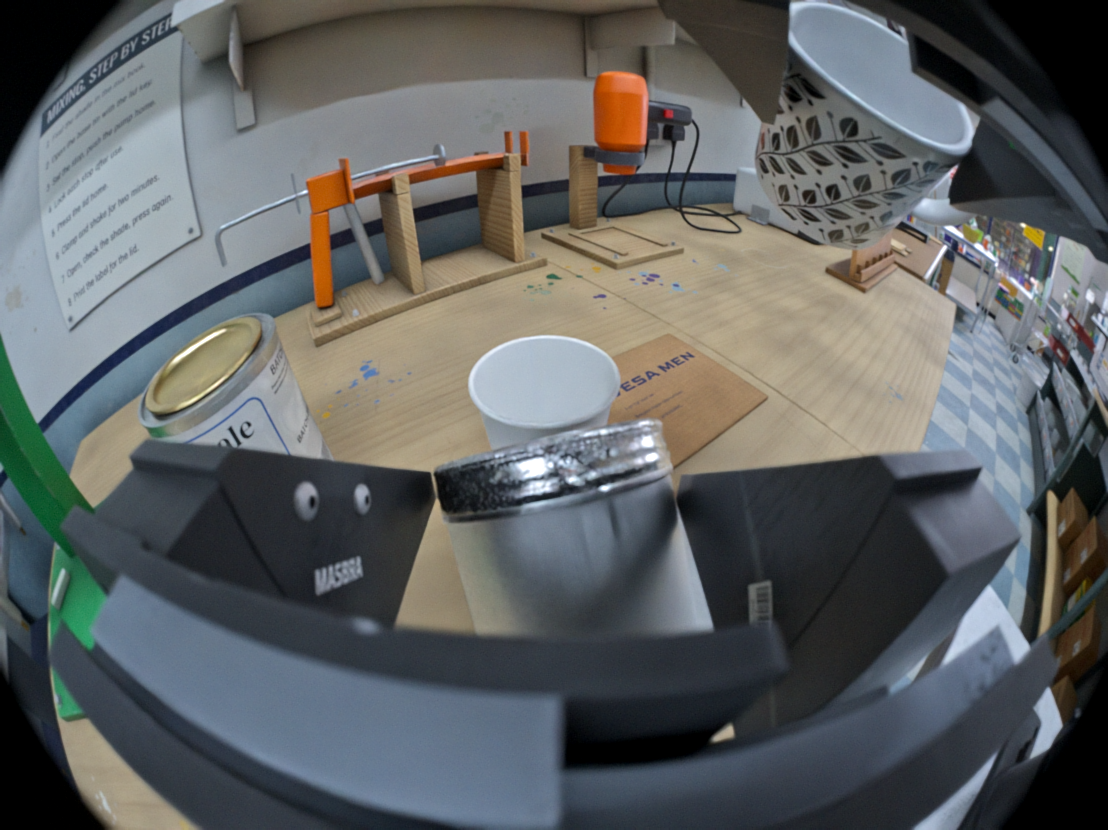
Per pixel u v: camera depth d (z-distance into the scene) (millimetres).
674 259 589
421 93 451
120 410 366
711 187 920
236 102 286
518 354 251
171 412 150
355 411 342
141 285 334
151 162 243
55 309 208
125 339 347
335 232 514
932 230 2220
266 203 417
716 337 420
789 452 296
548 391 272
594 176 605
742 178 799
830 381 364
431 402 348
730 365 382
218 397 157
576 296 488
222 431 165
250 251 441
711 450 301
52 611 105
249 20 163
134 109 160
